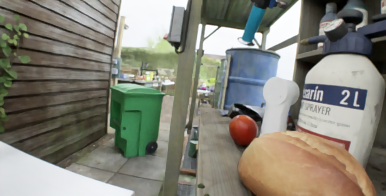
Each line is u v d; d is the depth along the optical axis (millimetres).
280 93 323
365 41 211
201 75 14532
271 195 131
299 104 738
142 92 1753
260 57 1447
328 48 257
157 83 4715
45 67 1128
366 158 206
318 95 244
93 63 1757
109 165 1522
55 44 1187
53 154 1286
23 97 961
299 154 128
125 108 1626
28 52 953
